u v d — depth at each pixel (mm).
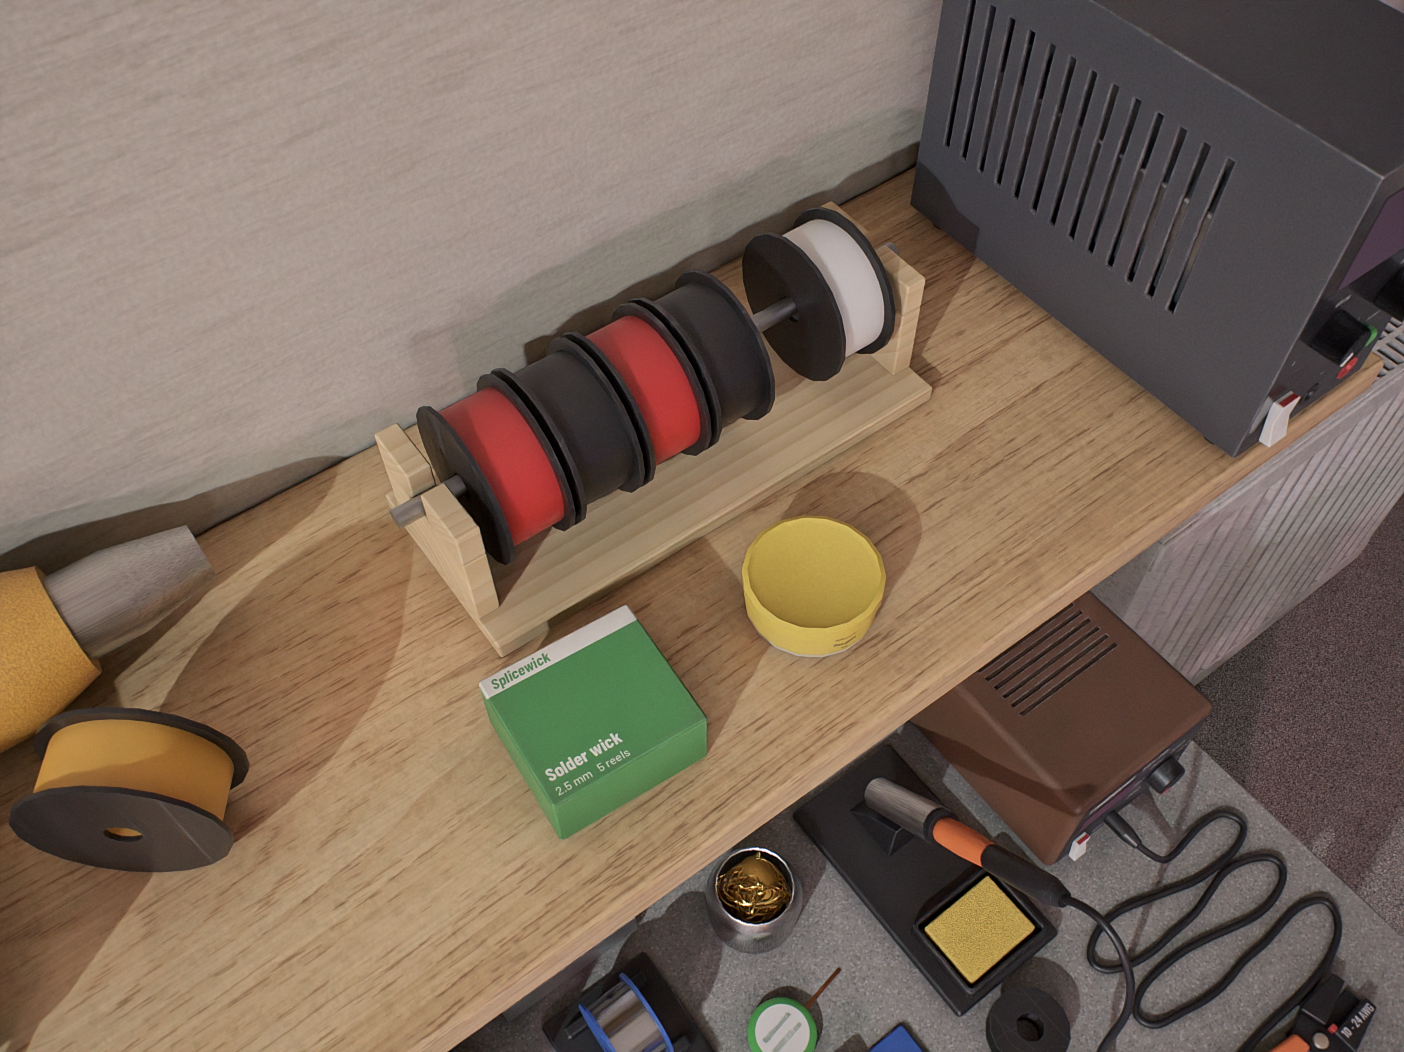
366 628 477
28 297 393
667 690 427
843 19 537
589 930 411
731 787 439
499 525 440
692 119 521
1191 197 468
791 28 521
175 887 418
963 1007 788
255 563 495
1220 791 886
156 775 381
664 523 496
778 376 543
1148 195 485
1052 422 537
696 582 489
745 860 822
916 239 606
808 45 534
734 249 597
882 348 538
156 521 488
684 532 494
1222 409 508
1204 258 477
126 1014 394
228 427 479
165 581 445
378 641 474
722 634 475
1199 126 449
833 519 481
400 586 488
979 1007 800
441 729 452
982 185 561
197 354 447
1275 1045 786
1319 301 446
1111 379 552
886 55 570
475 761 445
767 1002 794
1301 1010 789
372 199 449
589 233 529
